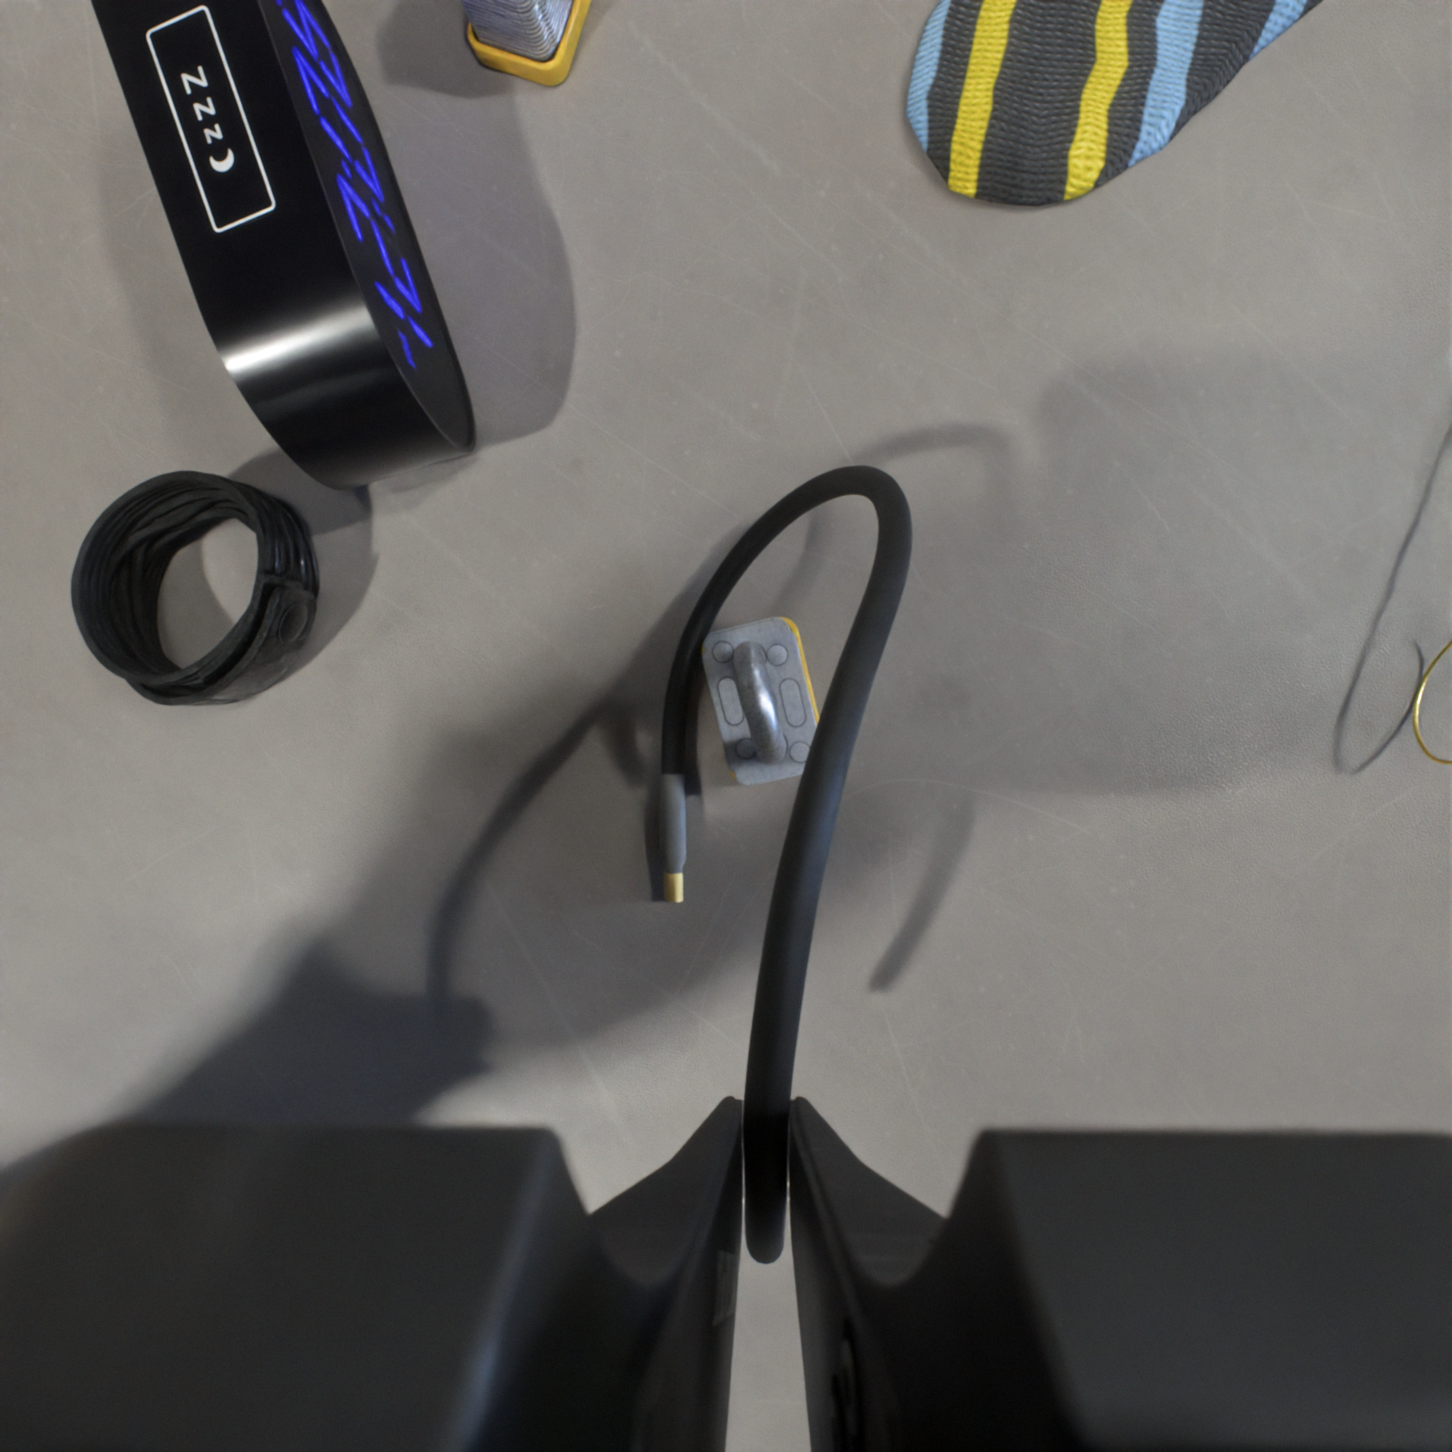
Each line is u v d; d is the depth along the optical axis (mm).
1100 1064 260
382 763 268
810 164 251
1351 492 247
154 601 268
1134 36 236
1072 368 250
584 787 265
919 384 252
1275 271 245
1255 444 248
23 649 273
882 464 254
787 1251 268
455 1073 272
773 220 252
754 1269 269
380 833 269
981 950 260
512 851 267
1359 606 248
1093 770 255
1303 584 249
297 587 249
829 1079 265
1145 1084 259
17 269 266
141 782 273
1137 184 246
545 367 258
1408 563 247
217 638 269
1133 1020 258
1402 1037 254
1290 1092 257
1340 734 250
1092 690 254
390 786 268
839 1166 99
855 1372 62
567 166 255
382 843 269
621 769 264
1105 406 250
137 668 244
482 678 265
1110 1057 259
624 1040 268
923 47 243
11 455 270
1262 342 246
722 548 258
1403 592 247
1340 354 245
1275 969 255
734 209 253
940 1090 263
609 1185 271
